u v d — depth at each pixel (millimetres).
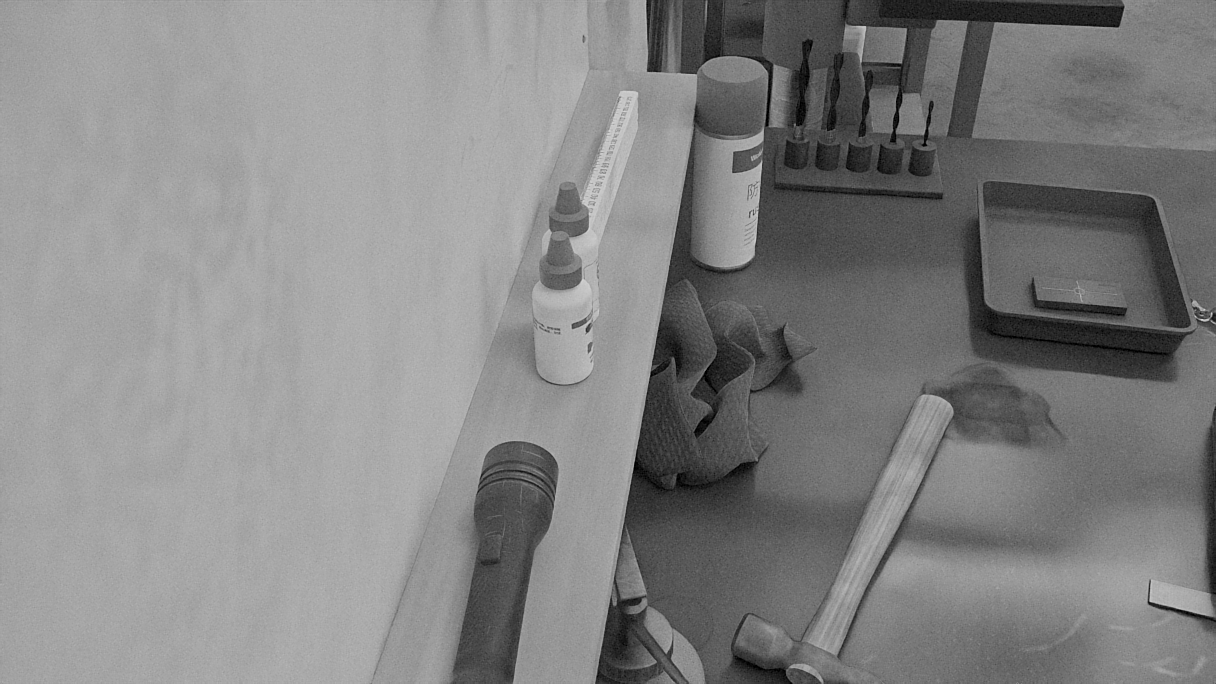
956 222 1232
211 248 382
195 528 387
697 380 939
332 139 482
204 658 401
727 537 889
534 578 645
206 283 381
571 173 993
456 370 719
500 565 608
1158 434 972
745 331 1017
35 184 287
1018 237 1204
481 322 776
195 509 385
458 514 683
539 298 740
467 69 689
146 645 360
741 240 1147
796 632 818
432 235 642
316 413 488
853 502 916
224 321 396
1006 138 3133
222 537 407
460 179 693
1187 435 971
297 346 462
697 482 919
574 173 993
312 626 503
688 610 835
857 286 1144
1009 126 3186
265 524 444
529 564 622
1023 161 1331
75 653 321
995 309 1053
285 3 425
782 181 1288
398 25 556
